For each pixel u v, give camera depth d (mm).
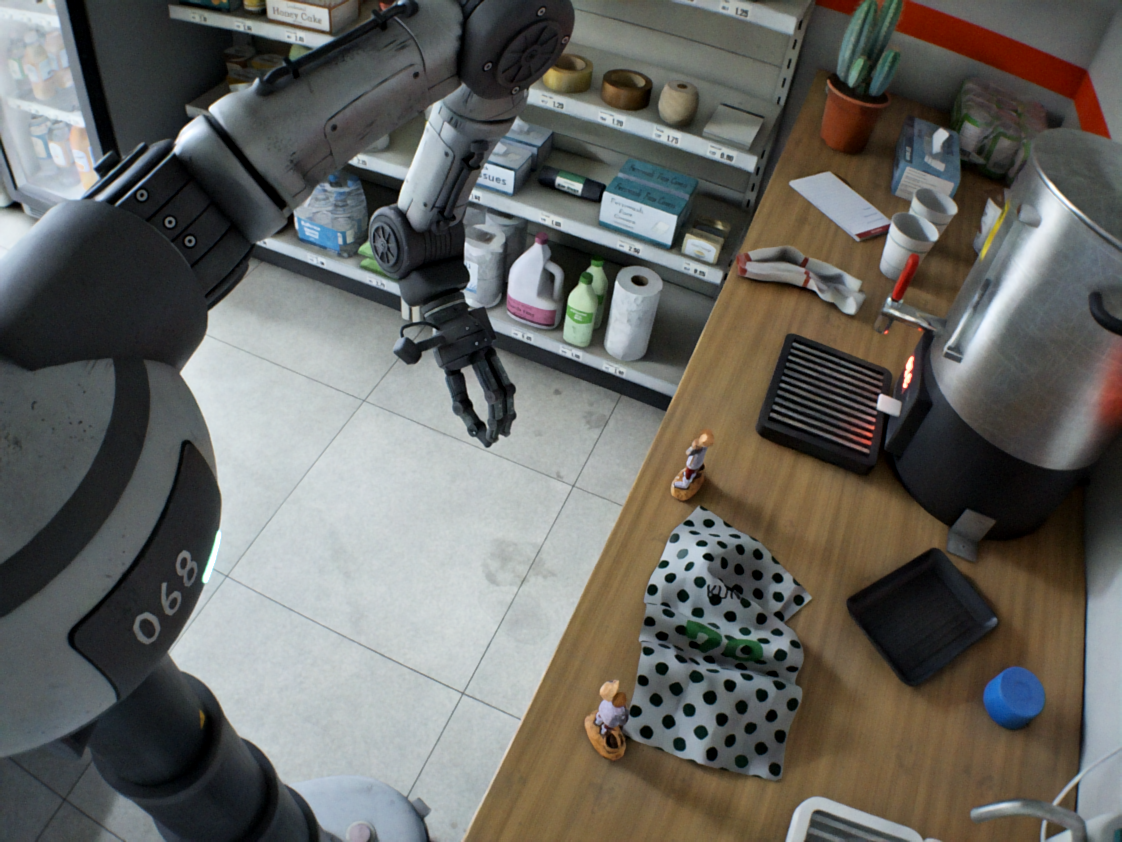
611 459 2099
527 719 750
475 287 2159
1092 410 755
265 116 418
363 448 2039
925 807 719
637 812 701
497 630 1755
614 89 1717
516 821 686
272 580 1769
